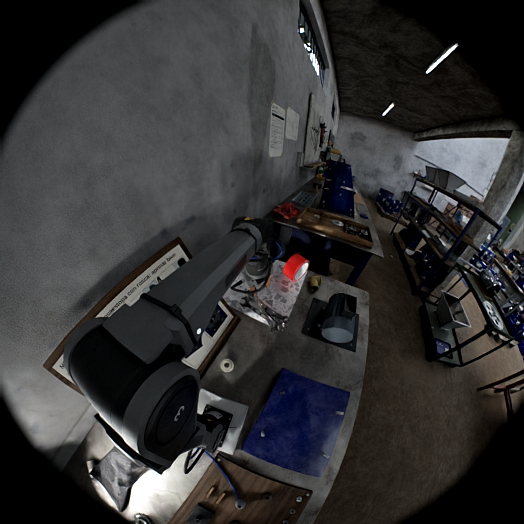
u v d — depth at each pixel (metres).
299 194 1.280
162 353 0.071
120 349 0.057
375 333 1.213
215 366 0.400
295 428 0.262
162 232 0.348
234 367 0.404
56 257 0.125
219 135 0.372
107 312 0.213
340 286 0.657
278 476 0.174
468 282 0.685
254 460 0.208
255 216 0.828
